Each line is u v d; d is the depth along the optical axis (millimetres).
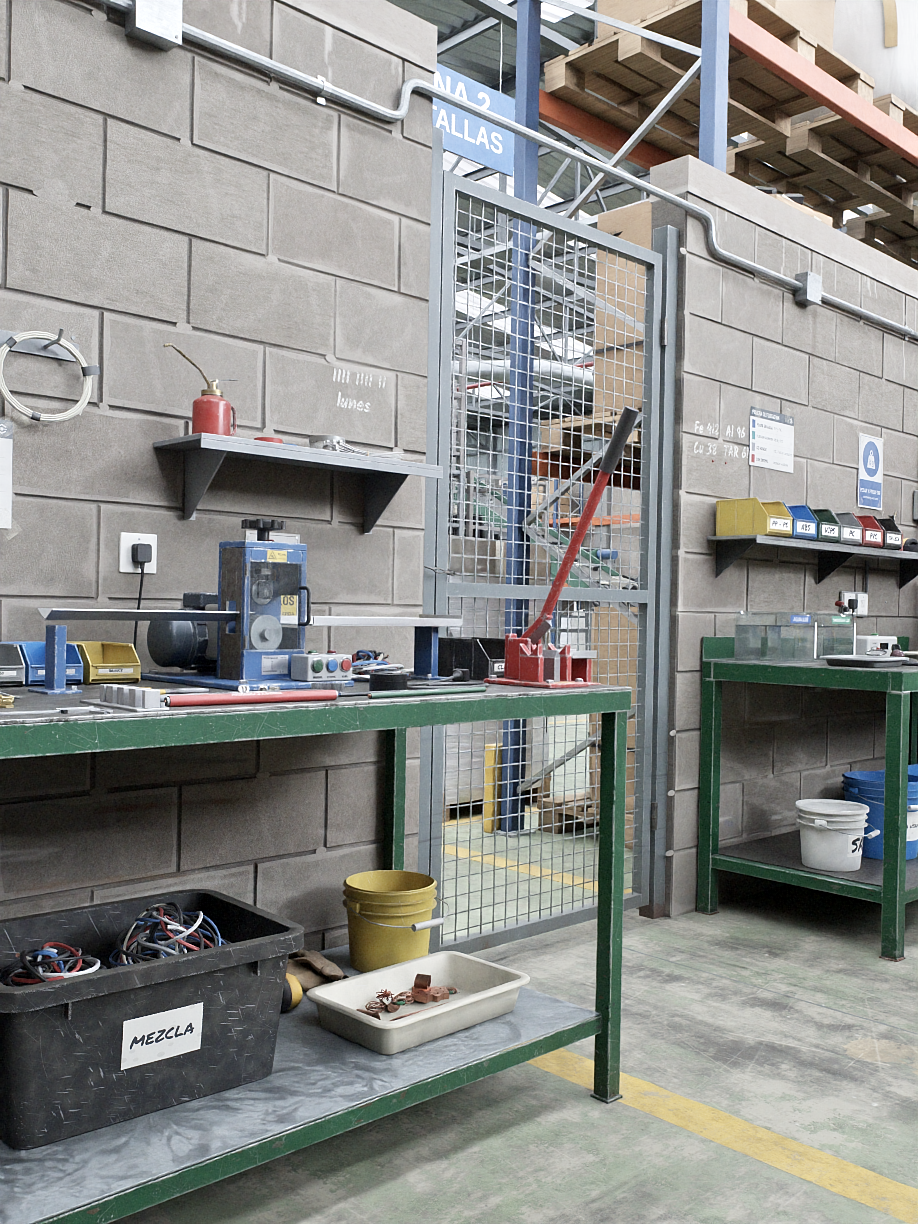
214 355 2486
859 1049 2615
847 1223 1863
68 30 2243
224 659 2131
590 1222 1850
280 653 2139
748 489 4001
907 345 4834
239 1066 1922
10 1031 1662
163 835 2420
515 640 2333
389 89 2816
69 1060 1714
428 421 2968
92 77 2279
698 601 3793
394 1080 1967
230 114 2503
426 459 2965
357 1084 1947
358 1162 2035
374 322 2801
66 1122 1722
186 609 2222
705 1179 1999
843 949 3402
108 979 1719
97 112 2294
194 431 2337
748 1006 2889
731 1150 2109
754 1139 2154
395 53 2822
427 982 2355
